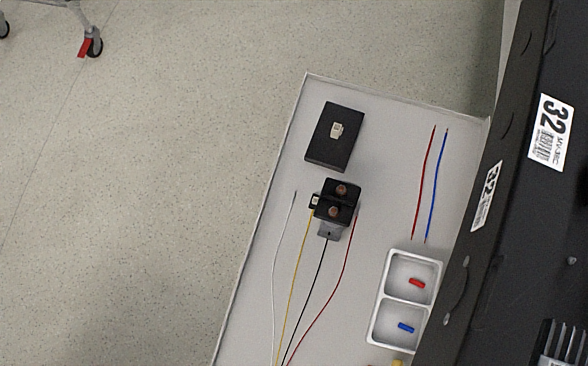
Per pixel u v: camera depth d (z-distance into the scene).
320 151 0.594
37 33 1.432
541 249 0.265
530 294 0.257
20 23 1.449
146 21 1.437
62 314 1.147
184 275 1.185
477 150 0.610
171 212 1.238
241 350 0.530
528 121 0.294
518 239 0.268
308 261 0.564
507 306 0.255
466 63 1.389
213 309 1.159
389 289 0.549
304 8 1.449
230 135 1.308
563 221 0.271
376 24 1.430
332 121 0.607
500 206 0.286
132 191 1.256
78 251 1.202
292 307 0.546
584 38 0.316
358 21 1.433
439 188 0.593
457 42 1.413
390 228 0.577
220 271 1.189
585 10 0.325
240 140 1.304
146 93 1.352
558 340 0.309
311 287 0.554
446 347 0.274
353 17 1.438
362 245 0.570
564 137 0.289
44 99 1.350
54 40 1.421
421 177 0.596
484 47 1.409
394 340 0.530
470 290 0.277
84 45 1.315
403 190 0.592
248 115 1.328
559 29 0.318
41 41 1.421
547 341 0.309
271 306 0.547
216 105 1.338
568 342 0.309
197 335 1.137
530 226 0.270
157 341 1.131
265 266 0.562
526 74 0.335
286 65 1.380
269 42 1.407
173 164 1.281
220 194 1.254
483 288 0.259
